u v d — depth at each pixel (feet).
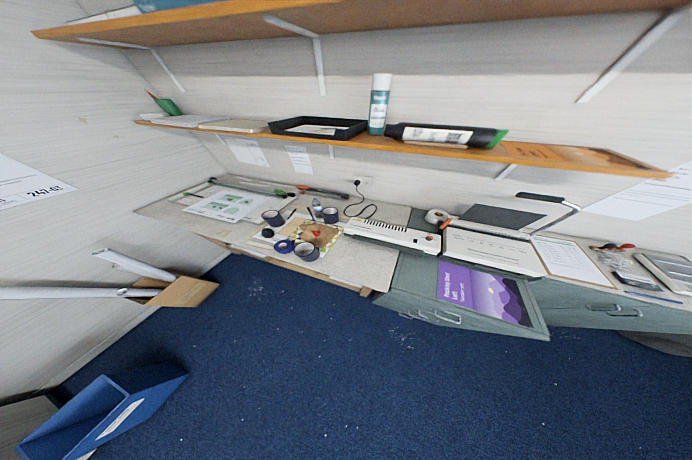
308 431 2.654
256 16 1.171
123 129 2.648
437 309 1.982
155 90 2.784
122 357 3.351
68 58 2.076
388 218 2.953
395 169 2.633
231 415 2.775
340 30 1.446
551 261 2.237
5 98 1.855
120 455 2.467
